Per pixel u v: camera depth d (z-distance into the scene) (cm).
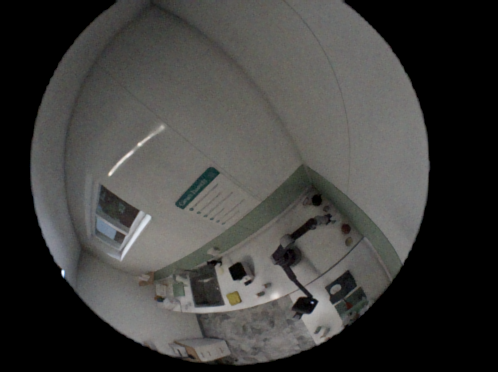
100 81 22.0
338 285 26.1
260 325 61.7
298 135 48.7
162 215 61.1
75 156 28.9
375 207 19.9
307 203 79.4
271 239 84.7
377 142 12.1
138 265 89.9
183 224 68.3
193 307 69.7
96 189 52.4
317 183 70.4
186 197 58.8
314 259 52.4
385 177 12.5
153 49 25.4
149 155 44.9
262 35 16.5
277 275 61.1
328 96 18.6
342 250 42.0
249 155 57.6
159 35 22.6
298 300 20.7
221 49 32.8
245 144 54.4
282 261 49.2
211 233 79.4
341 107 17.3
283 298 85.5
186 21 21.7
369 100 9.0
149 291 106.3
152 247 74.5
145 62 27.3
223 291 73.4
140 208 55.1
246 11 10.8
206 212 67.2
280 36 13.8
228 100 43.7
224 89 41.2
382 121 8.4
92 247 60.5
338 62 9.6
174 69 32.6
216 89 40.6
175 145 46.4
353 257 32.7
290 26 9.8
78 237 47.9
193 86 37.9
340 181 39.3
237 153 55.5
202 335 60.0
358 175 24.8
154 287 121.7
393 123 5.7
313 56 13.0
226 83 40.3
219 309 59.0
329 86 16.1
